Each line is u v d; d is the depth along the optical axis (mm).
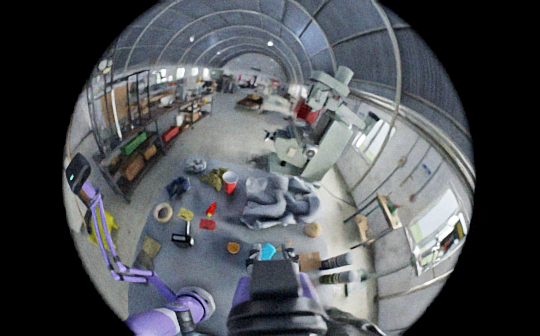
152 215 379
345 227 1644
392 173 1366
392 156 1412
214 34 3553
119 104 1367
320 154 1694
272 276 58
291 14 1340
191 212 486
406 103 707
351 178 2492
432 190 519
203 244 409
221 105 4083
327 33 1359
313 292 54
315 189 2094
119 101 1301
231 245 422
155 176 1227
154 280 160
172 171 1405
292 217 563
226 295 285
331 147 1593
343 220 1745
